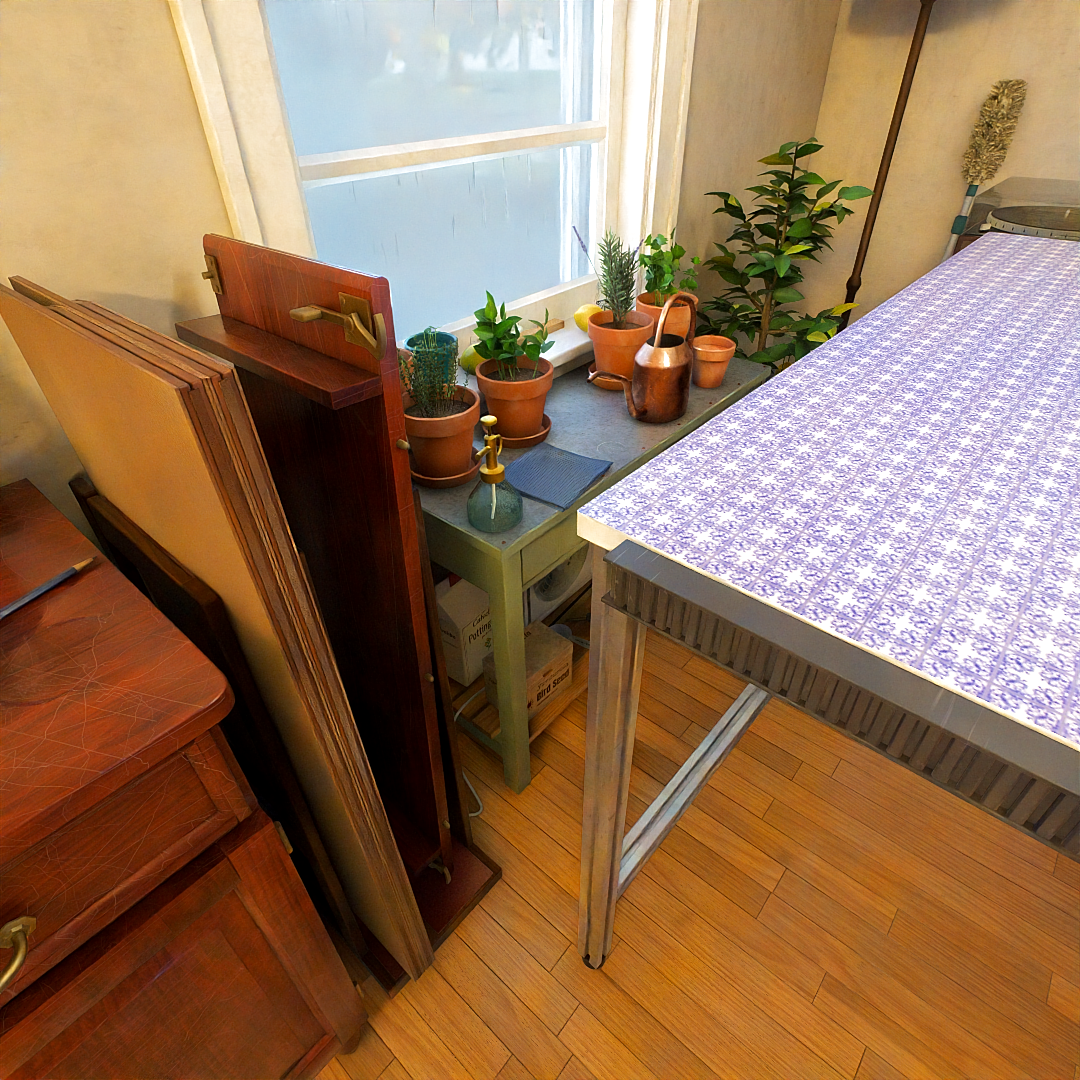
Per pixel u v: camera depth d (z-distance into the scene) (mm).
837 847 1169
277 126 778
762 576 446
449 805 1103
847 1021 959
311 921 668
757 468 562
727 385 1302
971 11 1574
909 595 427
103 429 566
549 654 1224
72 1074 505
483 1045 945
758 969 1016
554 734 1377
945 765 358
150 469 525
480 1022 967
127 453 551
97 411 549
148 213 727
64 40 622
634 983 1004
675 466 568
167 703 450
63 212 671
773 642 400
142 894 487
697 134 1463
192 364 421
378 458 663
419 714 874
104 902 469
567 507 953
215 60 699
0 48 592
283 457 814
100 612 527
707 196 1594
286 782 728
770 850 1167
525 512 951
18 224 648
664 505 519
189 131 727
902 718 364
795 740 1353
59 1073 495
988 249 1157
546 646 1241
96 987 487
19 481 699
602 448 1102
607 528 500
